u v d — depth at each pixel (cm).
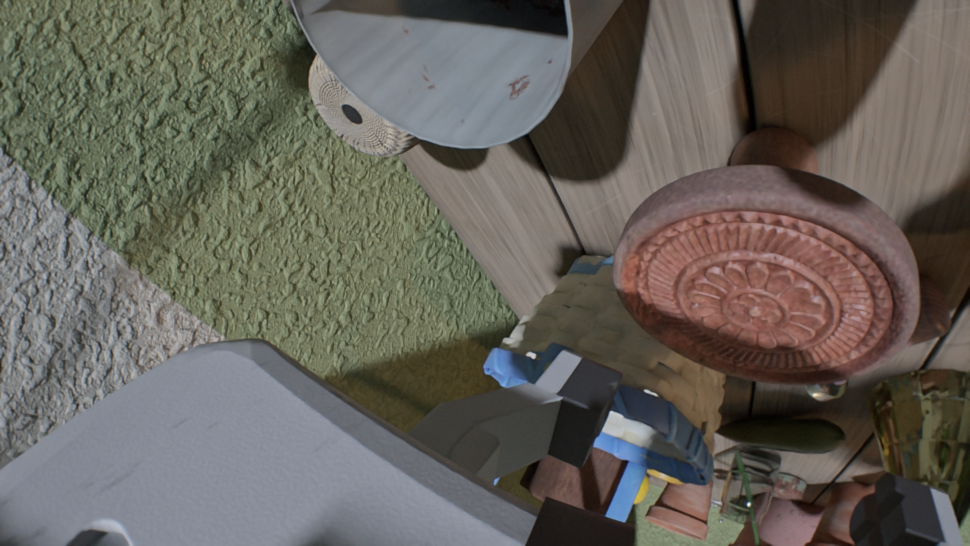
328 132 31.1
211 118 24.3
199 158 24.2
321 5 11.4
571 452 8.3
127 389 5.7
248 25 24.8
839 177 16.1
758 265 12.2
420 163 34.0
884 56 11.0
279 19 26.4
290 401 6.0
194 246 24.7
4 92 14.5
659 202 12.9
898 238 8.7
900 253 8.5
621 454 35.5
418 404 41.7
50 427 18.1
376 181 35.1
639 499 84.4
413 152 33.2
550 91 11.3
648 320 18.4
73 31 16.6
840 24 11.2
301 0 10.7
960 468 16.8
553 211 30.6
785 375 16.0
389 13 13.7
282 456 5.1
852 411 29.5
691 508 63.7
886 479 5.8
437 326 42.5
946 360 19.0
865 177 15.2
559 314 28.1
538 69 14.0
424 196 39.3
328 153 31.4
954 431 17.8
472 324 46.4
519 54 15.3
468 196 34.6
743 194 10.4
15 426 16.4
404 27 14.2
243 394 6.0
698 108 18.0
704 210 11.5
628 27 16.6
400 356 39.3
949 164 11.9
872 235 8.6
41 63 15.7
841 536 35.9
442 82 14.4
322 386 6.5
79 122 18.1
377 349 37.2
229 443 5.2
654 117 19.9
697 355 18.5
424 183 36.3
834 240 9.7
